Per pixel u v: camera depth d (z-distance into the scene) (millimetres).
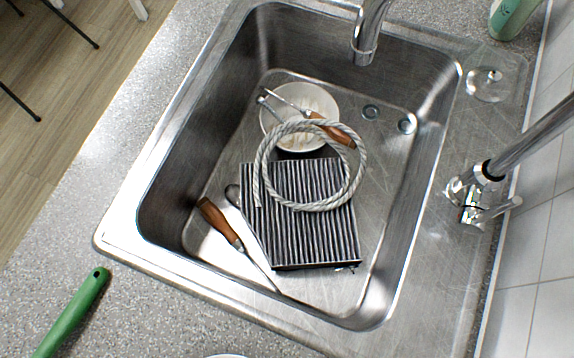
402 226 588
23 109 1663
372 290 612
